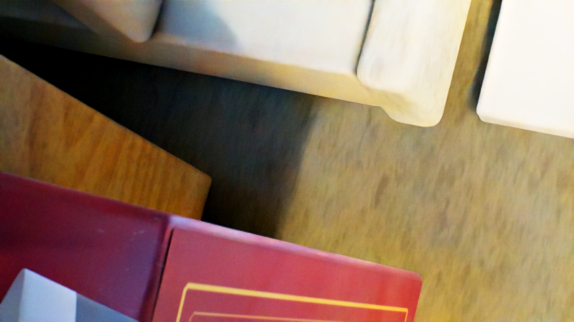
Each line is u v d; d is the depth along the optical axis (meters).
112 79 0.525
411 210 0.469
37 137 0.357
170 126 0.510
